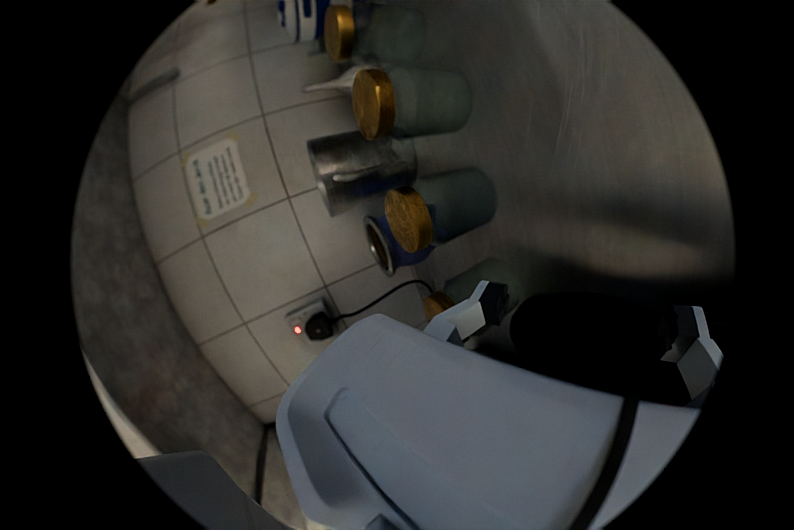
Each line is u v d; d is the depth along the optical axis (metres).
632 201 0.074
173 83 0.176
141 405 0.099
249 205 0.311
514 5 0.062
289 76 0.294
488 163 0.166
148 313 0.185
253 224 0.321
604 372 0.071
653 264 0.071
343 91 0.249
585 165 0.093
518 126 0.122
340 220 0.391
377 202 0.417
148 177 0.203
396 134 0.245
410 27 0.141
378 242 0.307
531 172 0.133
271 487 0.220
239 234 0.312
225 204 0.291
